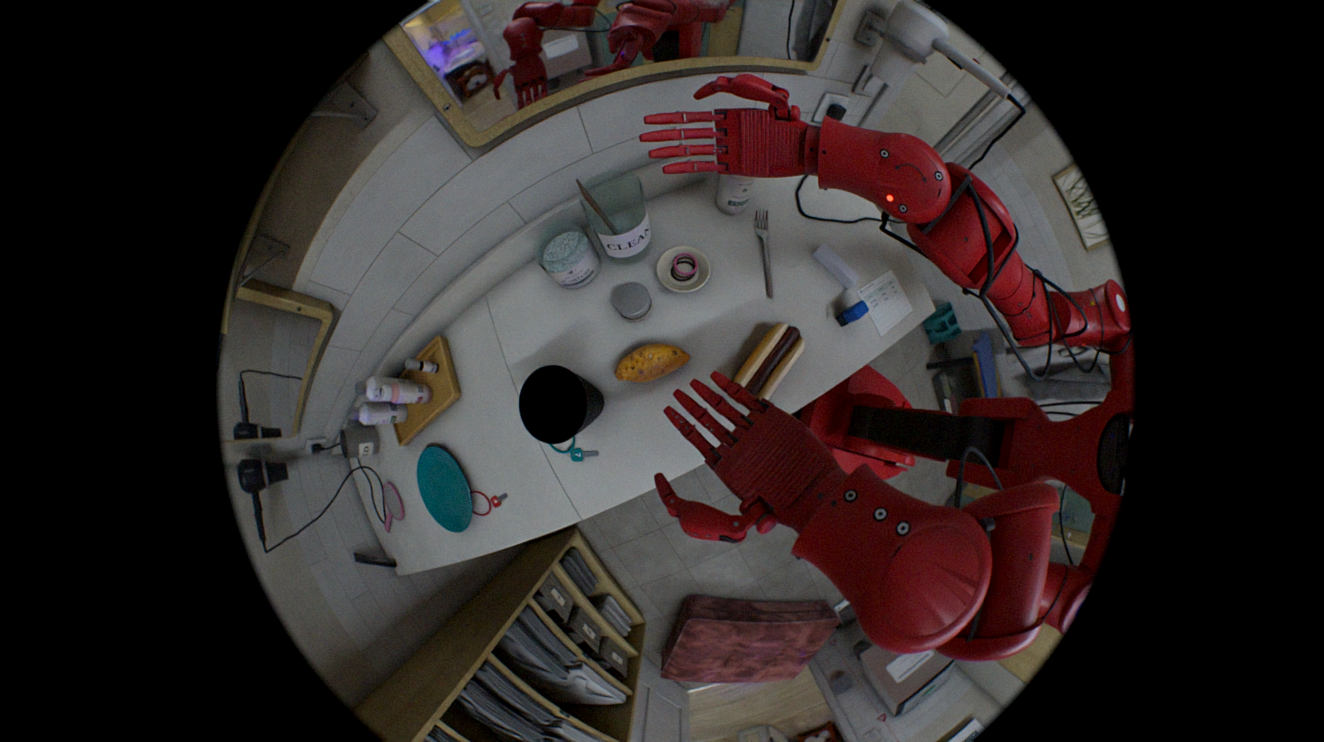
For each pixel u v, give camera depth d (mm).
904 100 392
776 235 433
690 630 998
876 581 76
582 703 545
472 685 218
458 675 212
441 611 486
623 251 380
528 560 970
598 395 360
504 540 415
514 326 429
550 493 418
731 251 432
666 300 429
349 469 415
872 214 437
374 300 234
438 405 417
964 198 81
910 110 419
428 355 420
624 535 1249
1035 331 117
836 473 145
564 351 427
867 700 476
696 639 975
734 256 432
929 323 1217
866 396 740
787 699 1165
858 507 107
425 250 252
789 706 1156
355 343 251
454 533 414
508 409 424
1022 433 198
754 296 429
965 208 86
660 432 422
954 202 92
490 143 177
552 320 429
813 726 1107
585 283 422
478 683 253
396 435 398
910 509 88
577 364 426
